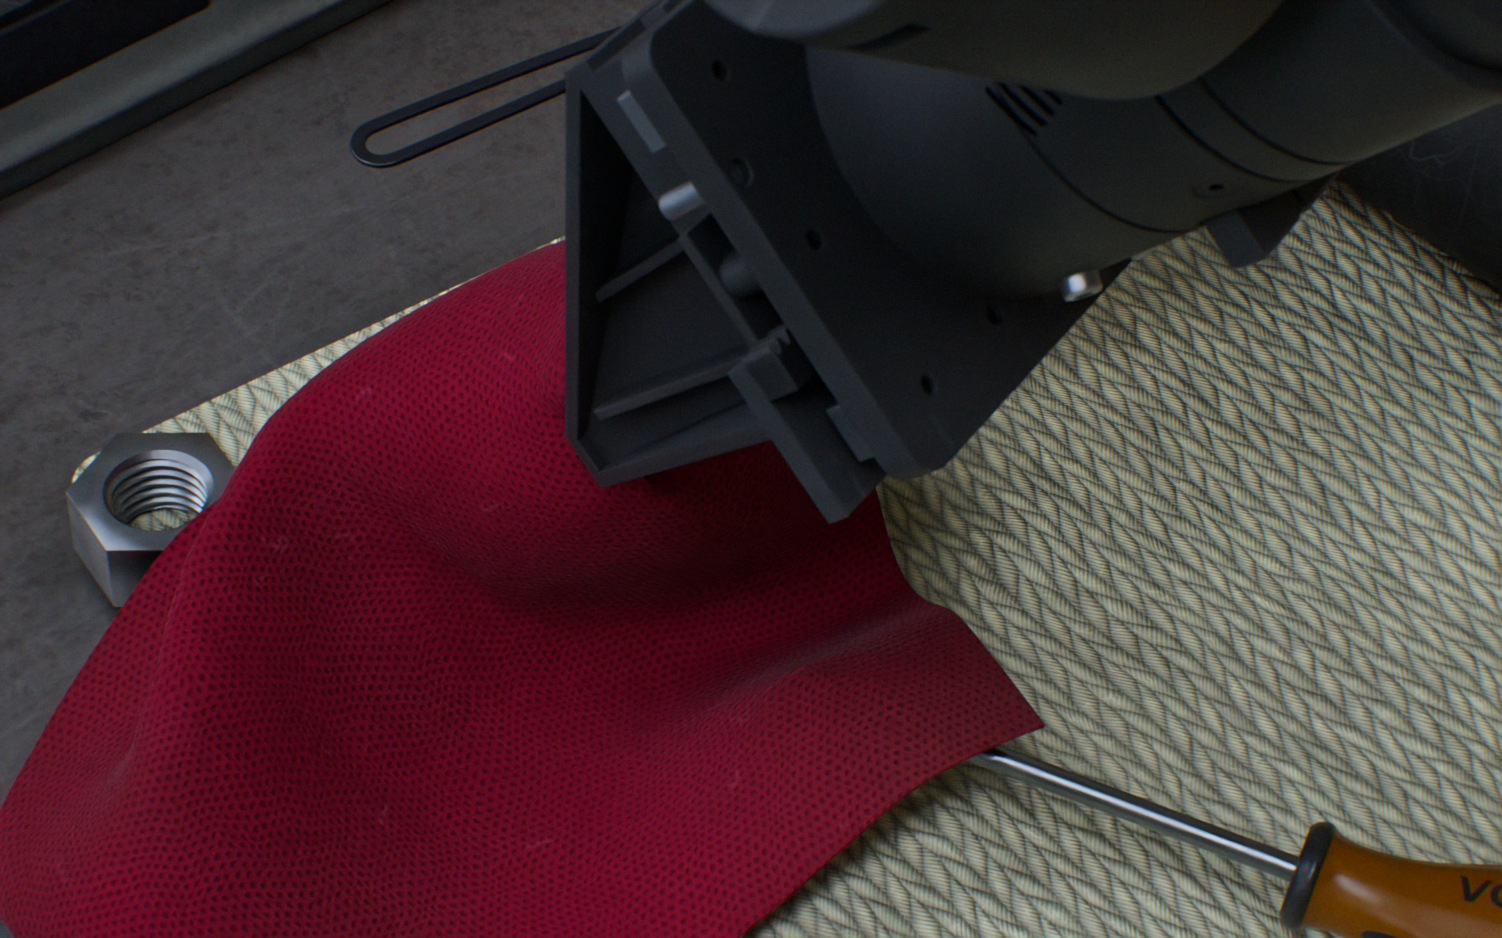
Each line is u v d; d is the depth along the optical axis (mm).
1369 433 702
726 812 611
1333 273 734
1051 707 650
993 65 407
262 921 596
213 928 593
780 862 602
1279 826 633
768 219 479
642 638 652
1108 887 622
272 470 620
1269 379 711
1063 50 404
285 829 604
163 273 724
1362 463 696
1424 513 688
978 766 640
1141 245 489
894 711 609
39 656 653
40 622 659
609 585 631
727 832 609
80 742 631
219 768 601
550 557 616
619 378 579
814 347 484
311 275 726
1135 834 631
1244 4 409
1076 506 685
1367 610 670
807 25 391
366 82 768
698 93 476
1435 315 726
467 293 623
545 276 612
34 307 716
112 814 600
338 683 624
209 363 707
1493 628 668
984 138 474
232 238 732
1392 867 595
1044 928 616
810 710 614
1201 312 724
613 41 518
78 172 744
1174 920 618
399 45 777
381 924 605
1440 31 434
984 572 672
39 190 740
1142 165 466
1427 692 656
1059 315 514
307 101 763
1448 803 639
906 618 640
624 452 588
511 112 654
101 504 652
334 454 620
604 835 619
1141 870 625
